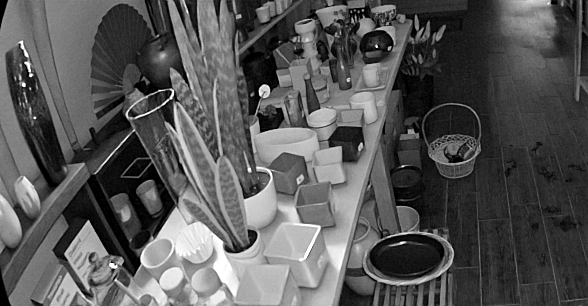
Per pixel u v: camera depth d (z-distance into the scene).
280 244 1.020
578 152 2.781
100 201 0.959
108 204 0.964
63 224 0.903
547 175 2.599
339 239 1.143
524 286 1.920
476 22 5.179
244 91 1.028
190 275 1.011
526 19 5.200
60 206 0.720
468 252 2.120
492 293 1.898
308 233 1.038
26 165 0.752
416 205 2.281
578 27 3.061
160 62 1.262
